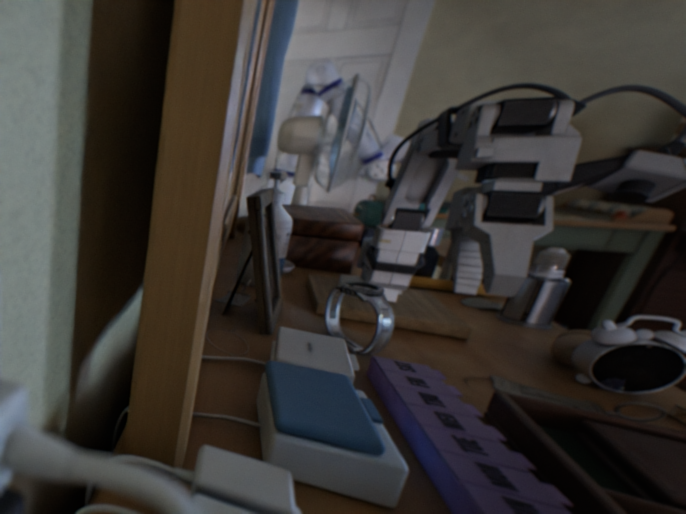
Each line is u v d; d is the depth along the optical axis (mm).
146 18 355
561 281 596
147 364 283
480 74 2389
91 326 353
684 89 2157
